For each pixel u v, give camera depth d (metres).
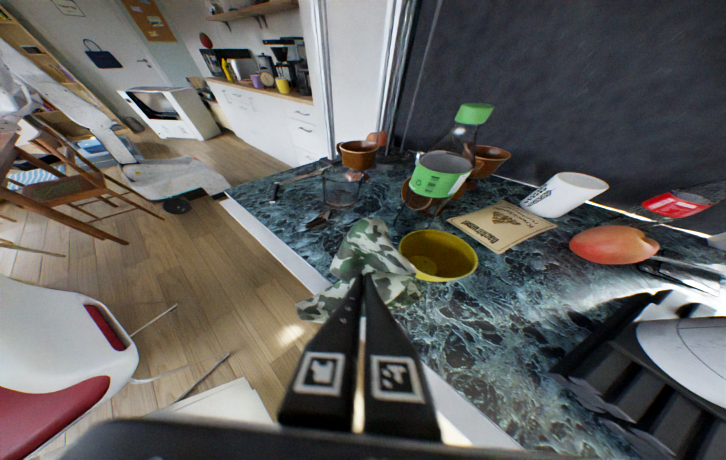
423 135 0.592
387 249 0.154
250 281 1.153
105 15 2.471
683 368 0.162
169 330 0.952
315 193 0.460
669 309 0.219
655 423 0.153
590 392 0.172
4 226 1.512
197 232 1.462
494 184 0.490
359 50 0.698
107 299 1.070
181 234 1.446
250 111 1.922
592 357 0.192
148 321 0.984
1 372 0.306
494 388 0.195
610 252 0.271
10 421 0.448
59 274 1.189
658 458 0.151
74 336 0.470
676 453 0.145
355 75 0.774
